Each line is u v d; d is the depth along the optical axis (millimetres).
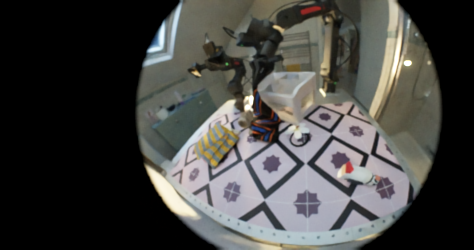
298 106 279
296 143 245
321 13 234
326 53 359
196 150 200
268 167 195
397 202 65
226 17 794
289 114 365
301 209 114
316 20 1042
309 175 168
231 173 183
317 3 206
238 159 219
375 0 471
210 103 1066
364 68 1244
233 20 946
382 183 107
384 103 471
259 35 218
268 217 105
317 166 181
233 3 673
